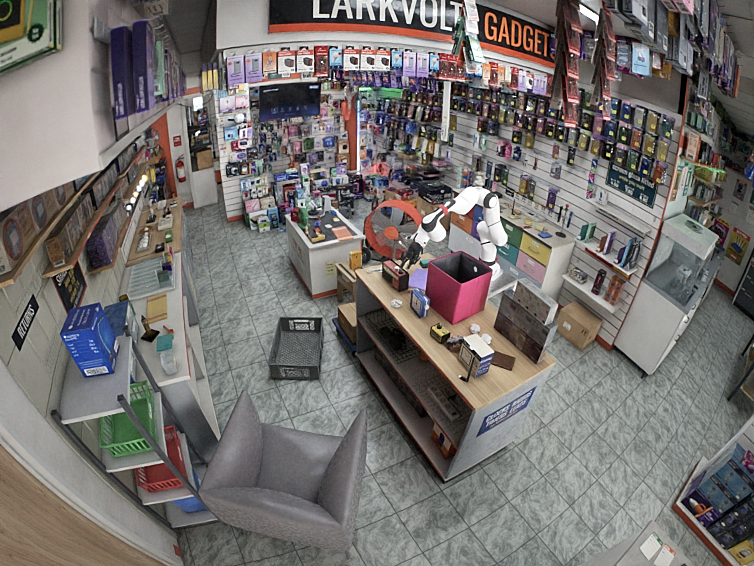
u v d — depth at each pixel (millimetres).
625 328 2802
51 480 714
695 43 558
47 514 621
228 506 1270
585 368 2862
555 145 2928
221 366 2914
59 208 1039
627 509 1619
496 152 3703
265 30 1449
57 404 941
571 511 1738
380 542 1720
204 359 2968
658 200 2169
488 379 1670
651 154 1976
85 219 1446
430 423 2338
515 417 1900
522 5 1691
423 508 1918
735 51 738
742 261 3513
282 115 4731
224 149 4711
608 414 2386
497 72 2104
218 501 1269
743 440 1151
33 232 801
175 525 1545
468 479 2079
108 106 618
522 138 3432
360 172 6216
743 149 2899
